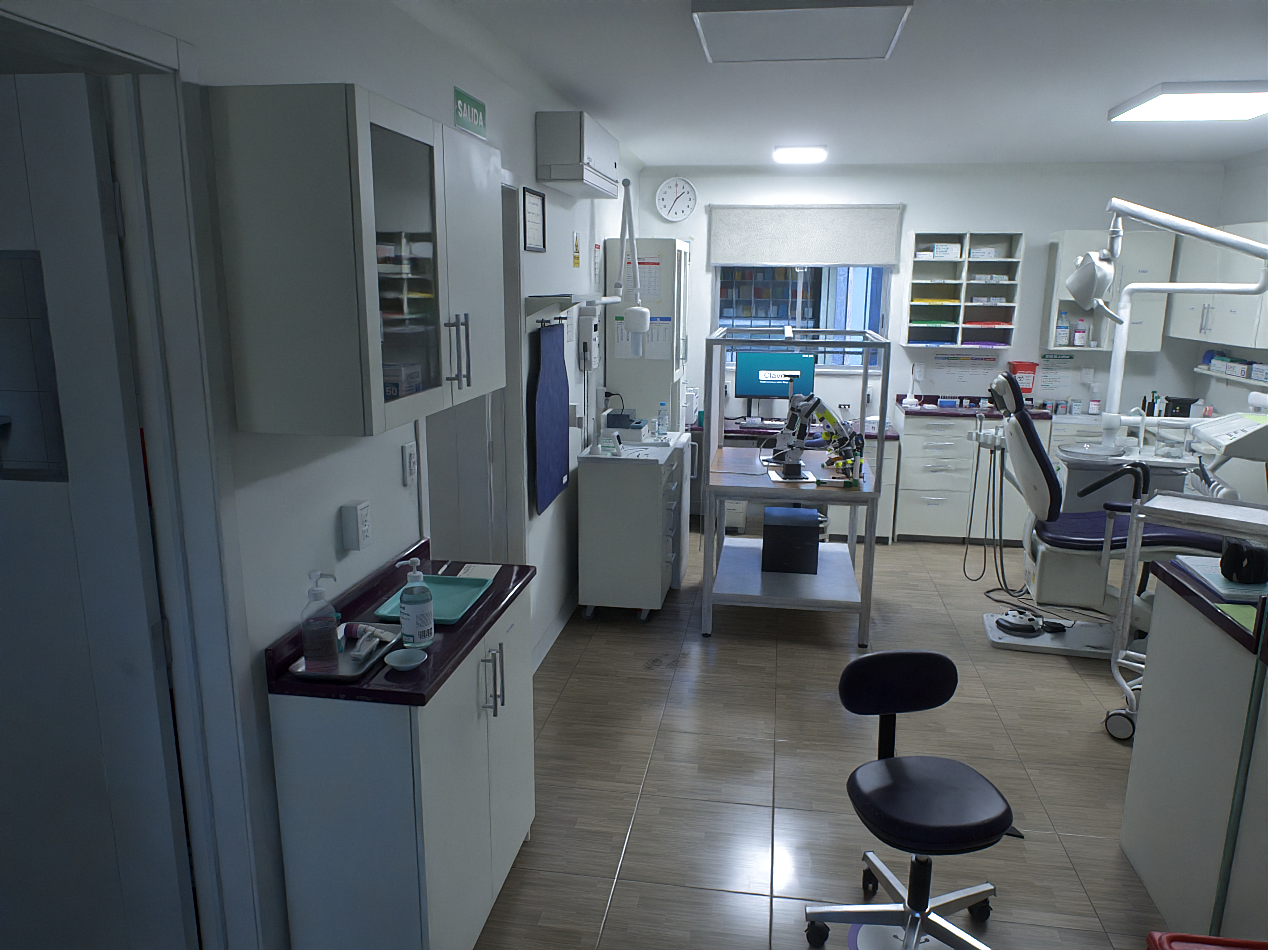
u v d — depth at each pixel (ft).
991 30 9.133
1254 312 15.281
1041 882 8.584
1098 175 19.080
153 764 5.751
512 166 11.123
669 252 16.777
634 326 16.246
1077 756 10.888
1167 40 9.416
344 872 6.292
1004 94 12.221
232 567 5.634
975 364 20.285
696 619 15.193
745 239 20.346
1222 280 16.449
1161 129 14.803
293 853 6.326
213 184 5.344
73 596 5.556
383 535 7.895
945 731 11.472
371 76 7.292
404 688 5.959
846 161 19.212
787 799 9.934
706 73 11.180
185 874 6.002
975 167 19.359
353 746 6.059
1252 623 6.970
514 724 8.232
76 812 5.907
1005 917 8.105
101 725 5.736
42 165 4.986
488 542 12.205
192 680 5.703
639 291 17.014
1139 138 15.741
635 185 20.149
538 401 12.190
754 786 10.184
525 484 12.175
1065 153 17.661
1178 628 8.066
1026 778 10.394
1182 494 11.396
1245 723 6.796
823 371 20.781
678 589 16.660
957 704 12.211
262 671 6.089
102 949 6.129
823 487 13.736
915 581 17.229
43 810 5.937
